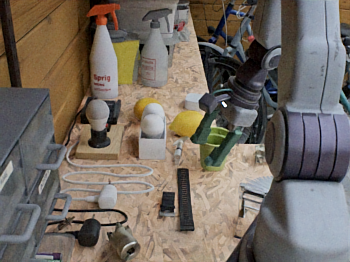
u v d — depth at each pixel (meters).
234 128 0.708
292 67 0.398
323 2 0.405
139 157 1.027
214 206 0.873
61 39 1.090
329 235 0.360
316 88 0.397
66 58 1.151
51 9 0.985
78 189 0.902
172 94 1.401
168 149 1.077
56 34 1.038
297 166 0.385
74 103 1.273
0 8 0.670
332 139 0.379
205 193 0.913
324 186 0.390
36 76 0.884
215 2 3.183
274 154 0.399
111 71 1.304
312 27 0.399
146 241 0.773
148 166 1.002
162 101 1.347
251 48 0.667
